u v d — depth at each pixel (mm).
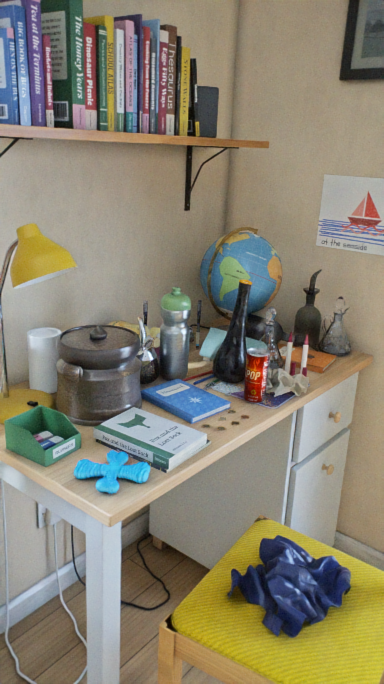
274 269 1654
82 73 1166
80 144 1432
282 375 1422
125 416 1196
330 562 1225
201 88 1559
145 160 1616
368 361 1688
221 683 1489
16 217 1341
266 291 1655
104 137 1207
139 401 1269
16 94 1077
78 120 1184
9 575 1596
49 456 1053
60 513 1074
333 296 1784
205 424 1238
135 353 1219
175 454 1060
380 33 1520
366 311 1727
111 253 1600
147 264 1724
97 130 1241
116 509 942
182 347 1420
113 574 1037
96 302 1600
